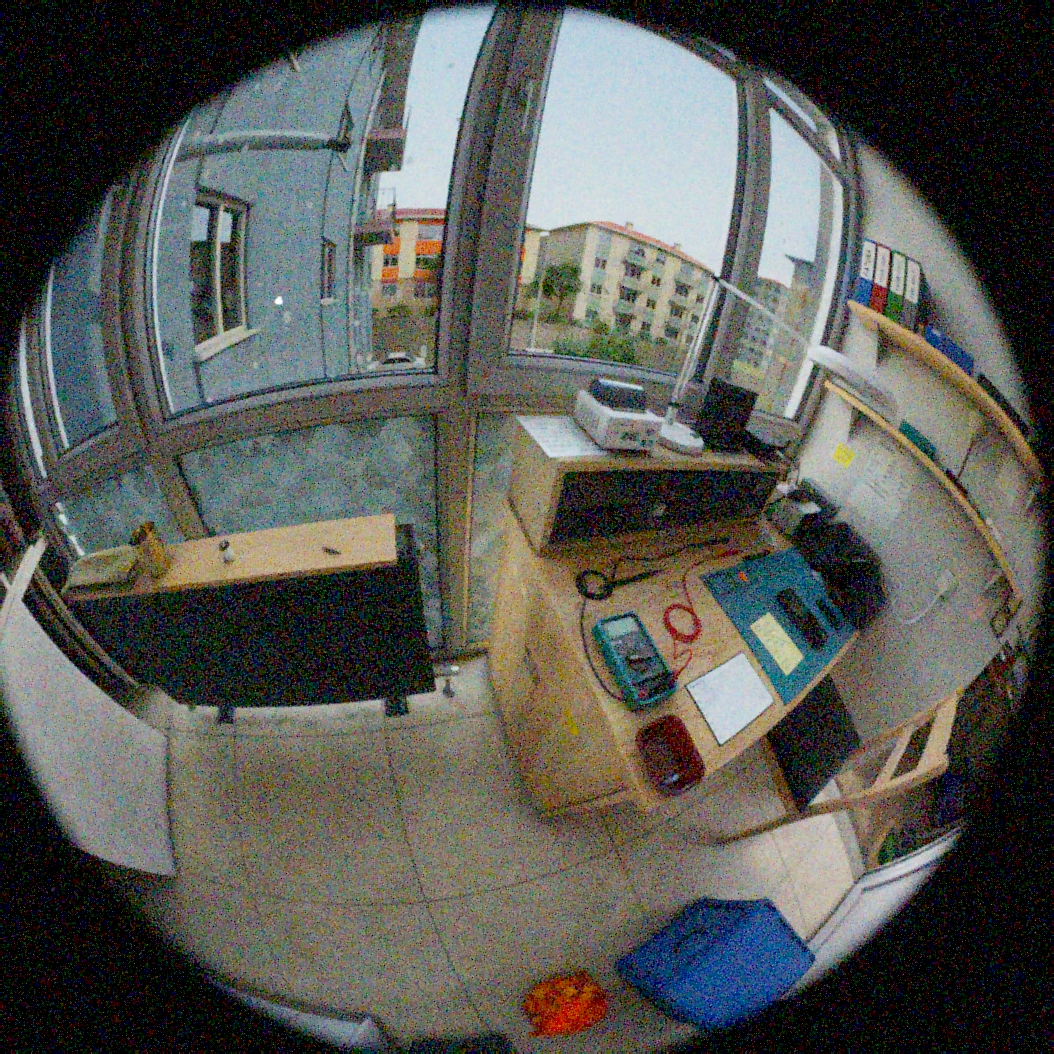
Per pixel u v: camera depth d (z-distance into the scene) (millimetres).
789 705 382
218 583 447
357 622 643
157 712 696
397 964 335
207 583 437
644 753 342
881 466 644
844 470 808
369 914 468
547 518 531
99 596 326
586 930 491
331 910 440
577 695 480
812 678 415
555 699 571
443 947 422
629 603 523
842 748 534
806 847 548
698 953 250
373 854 636
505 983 322
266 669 668
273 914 341
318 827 654
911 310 255
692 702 396
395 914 490
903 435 452
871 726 616
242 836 524
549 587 532
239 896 333
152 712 683
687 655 455
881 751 524
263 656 631
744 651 464
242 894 347
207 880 311
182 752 641
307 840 608
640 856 690
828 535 715
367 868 594
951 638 336
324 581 542
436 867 643
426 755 920
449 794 833
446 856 676
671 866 646
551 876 650
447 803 810
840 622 507
